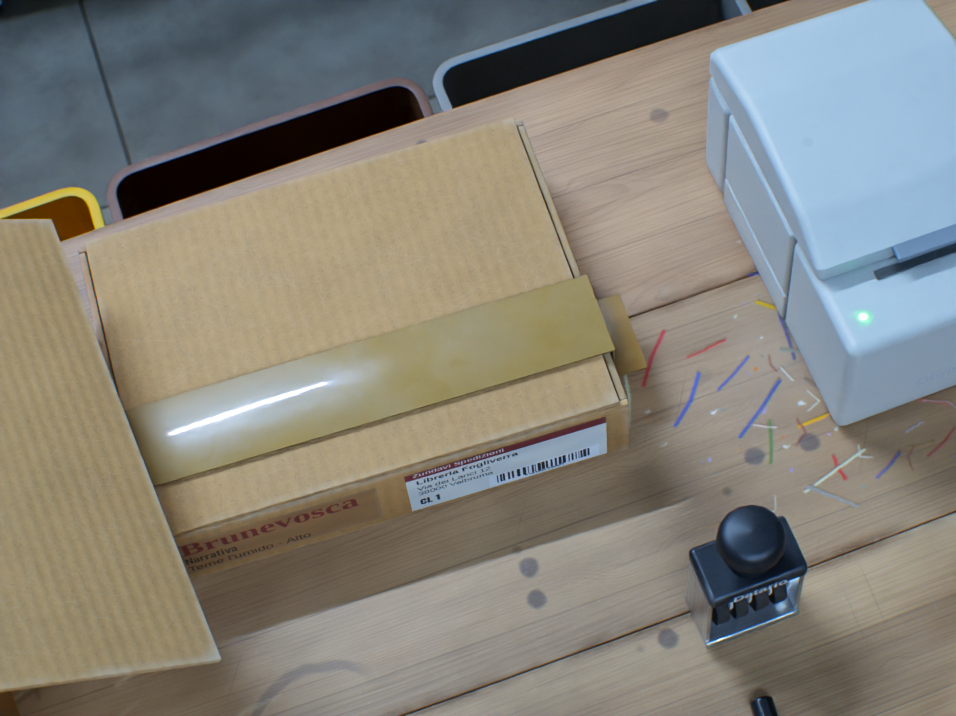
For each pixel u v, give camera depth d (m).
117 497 0.946
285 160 1.771
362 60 2.273
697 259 1.129
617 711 1.006
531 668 1.021
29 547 0.902
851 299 1.007
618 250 1.135
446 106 1.719
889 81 1.029
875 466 1.060
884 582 1.029
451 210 1.087
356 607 1.042
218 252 1.084
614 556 1.046
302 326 1.058
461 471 1.037
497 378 1.032
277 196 1.099
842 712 0.997
